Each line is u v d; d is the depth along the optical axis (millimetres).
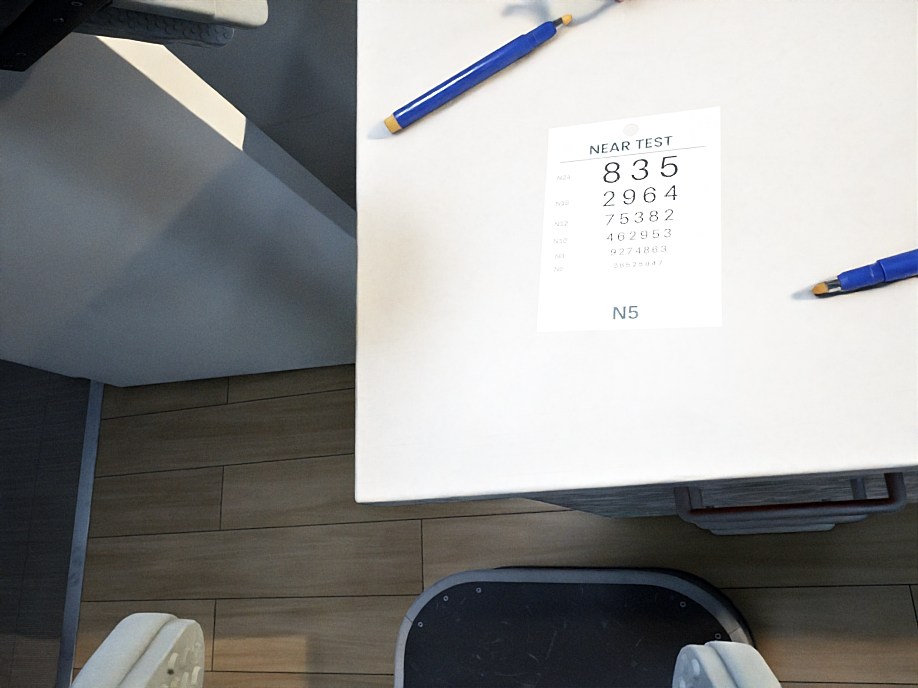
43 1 257
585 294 416
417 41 512
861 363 358
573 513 1239
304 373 1507
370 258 477
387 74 514
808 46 411
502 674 967
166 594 1481
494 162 463
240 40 809
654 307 400
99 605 1532
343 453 1425
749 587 1116
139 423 1626
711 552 1148
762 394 370
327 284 1031
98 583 1548
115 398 1671
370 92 515
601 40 460
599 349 406
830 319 368
